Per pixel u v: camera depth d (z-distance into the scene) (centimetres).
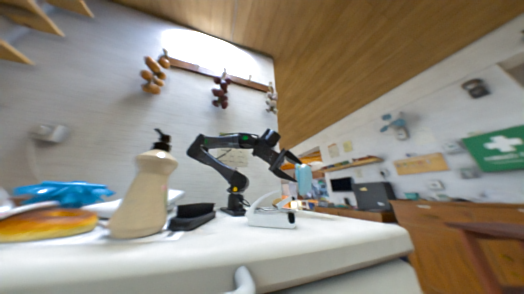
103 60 74.7
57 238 14.2
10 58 55.0
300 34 113.6
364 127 198.1
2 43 49.3
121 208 16.1
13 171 46.9
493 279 44.3
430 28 103.4
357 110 212.0
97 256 11.1
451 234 91.8
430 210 103.5
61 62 66.4
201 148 56.7
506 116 93.0
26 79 58.4
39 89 58.9
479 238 49.4
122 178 58.5
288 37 116.3
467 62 112.8
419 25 102.1
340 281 18.2
